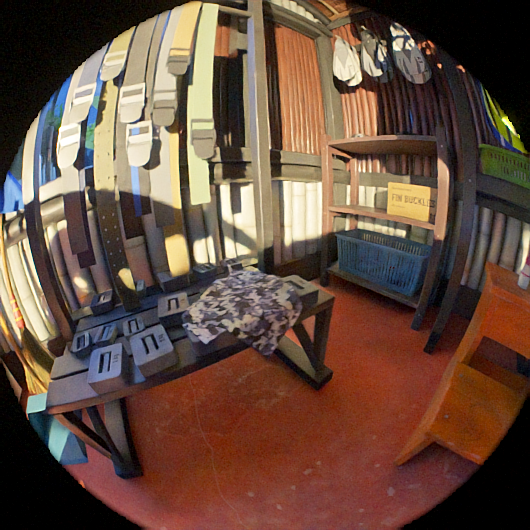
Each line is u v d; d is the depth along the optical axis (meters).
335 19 0.536
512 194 0.256
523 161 0.176
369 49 0.469
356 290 1.106
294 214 1.045
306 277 1.213
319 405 0.496
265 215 0.571
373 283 0.915
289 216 1.011
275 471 0.319
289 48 0.661
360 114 0.887
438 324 0.621
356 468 0.296
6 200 0.170
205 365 0.316
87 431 0.196
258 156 0.496
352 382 0.557
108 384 0.212
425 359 0.573
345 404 0.486
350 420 0.433
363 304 0.968
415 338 0.687
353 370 0.602
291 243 1.085
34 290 0.376
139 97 0.260
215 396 0.536
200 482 0.275
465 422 0.174
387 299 0.989
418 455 0.268
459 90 0.239
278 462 0.342
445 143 0.414
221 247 0.929
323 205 0.997
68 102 0.145
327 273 1.134
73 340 0.306
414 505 0.134
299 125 0.912
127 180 0.360
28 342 0.283
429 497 0.133
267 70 0.677
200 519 0.174
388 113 0.749
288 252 1.082
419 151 0.646
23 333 0.270
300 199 1.016
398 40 0.314
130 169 0.352
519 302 0.169
